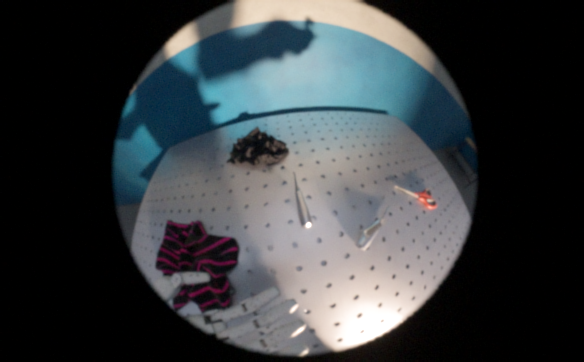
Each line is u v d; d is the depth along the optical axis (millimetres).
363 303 112
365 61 354
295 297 137
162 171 332
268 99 497
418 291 84
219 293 112
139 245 128
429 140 1059
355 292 131
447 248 113
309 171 303
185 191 272
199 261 139
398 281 121
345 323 90
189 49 177
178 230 194
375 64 359
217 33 177
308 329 90
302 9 161
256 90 443
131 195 696
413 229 183
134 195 724
